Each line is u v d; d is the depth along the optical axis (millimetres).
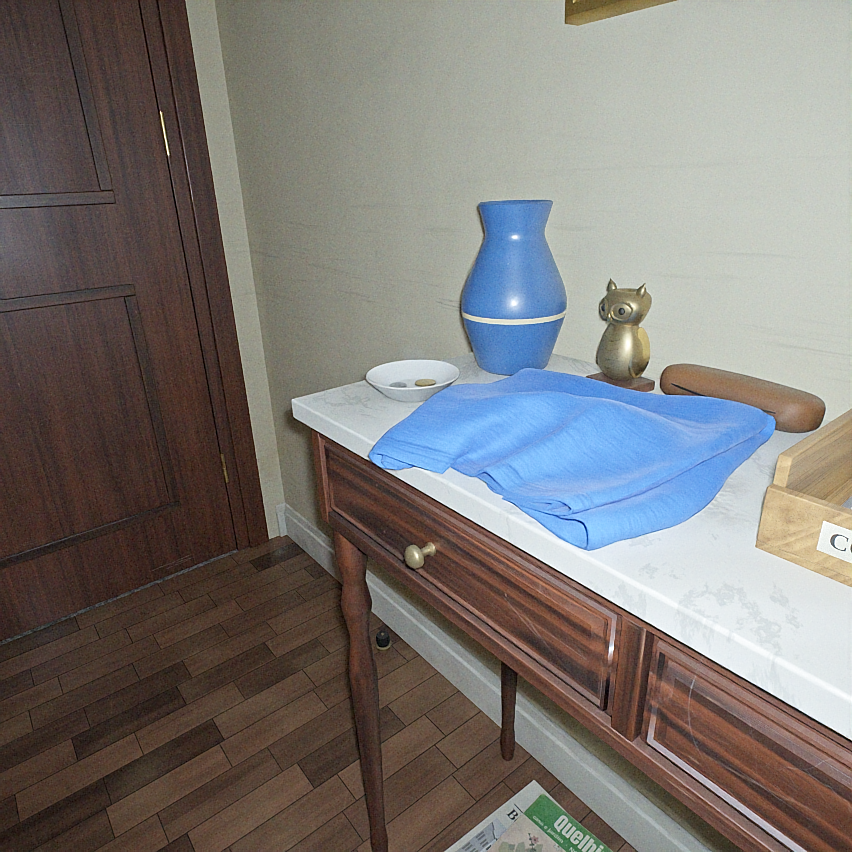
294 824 1052
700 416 551
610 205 739
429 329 1086
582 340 826
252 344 1686
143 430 1568
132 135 1372
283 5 1181
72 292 1378
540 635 476
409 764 1153
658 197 689
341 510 714
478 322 723
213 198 1504
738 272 642
